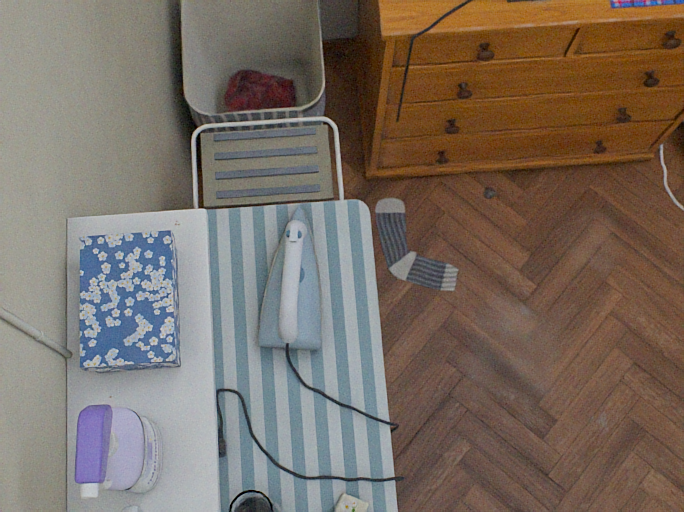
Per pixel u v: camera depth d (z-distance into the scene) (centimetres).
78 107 128.6
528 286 260.7
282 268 162.2
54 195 112.9
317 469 160.2
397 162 254.4
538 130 240.0
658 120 241.0
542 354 255.4
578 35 191.8
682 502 244.9
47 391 103.9
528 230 265.3
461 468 246.5
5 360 90.6
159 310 107.3
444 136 238.9
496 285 260.7
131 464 94.2
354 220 172.8
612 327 257.8
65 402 111.0
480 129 236.5
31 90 106.3
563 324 257.8
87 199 130.0
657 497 245.2
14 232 96.3
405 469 246.1
